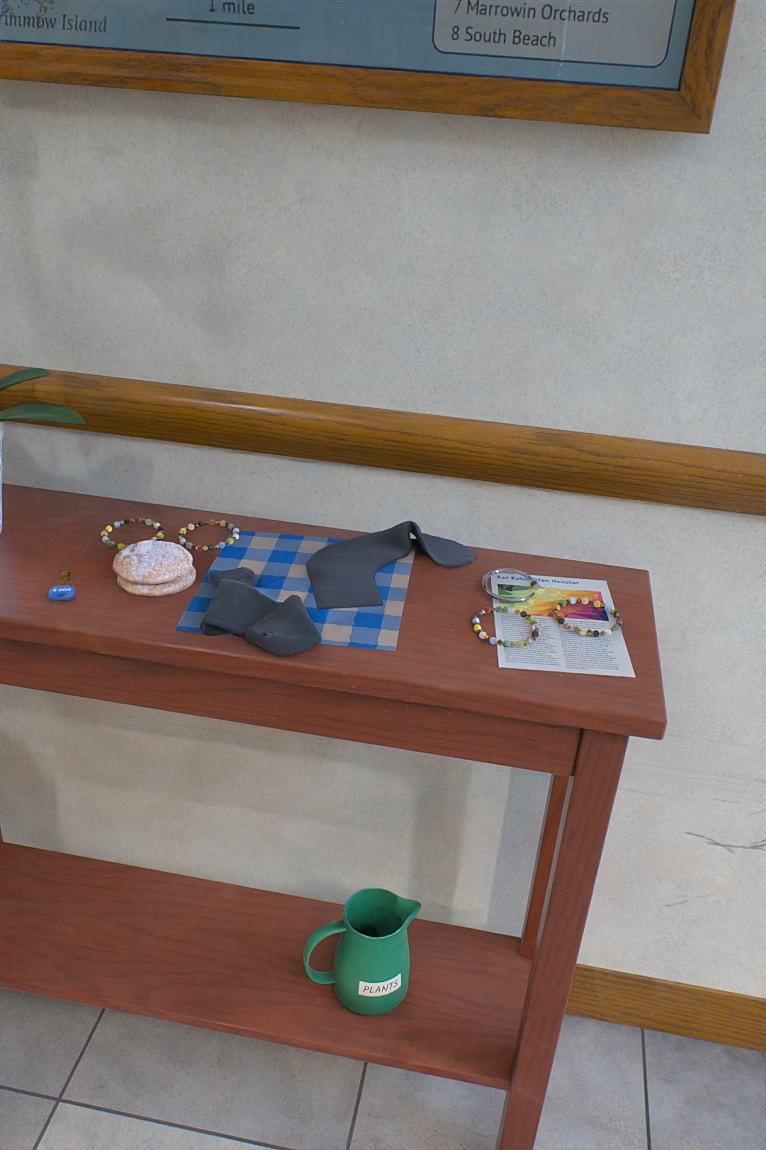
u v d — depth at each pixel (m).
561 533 1.094
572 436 1.027
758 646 1.119
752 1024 1.403
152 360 1.080
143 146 0.969
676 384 0.990
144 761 1.384
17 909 1.330
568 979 1.035
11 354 1.108
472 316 0.993
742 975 1.379
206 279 1.024
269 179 0.963
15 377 0.976
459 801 1.315
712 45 0.815
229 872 1.466
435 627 0.934
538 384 1.015
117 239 1.020
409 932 1.335
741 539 1.059
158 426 1.098
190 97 0.939
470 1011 1.233
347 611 0.949
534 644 0.918
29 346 1.099
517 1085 1.138
